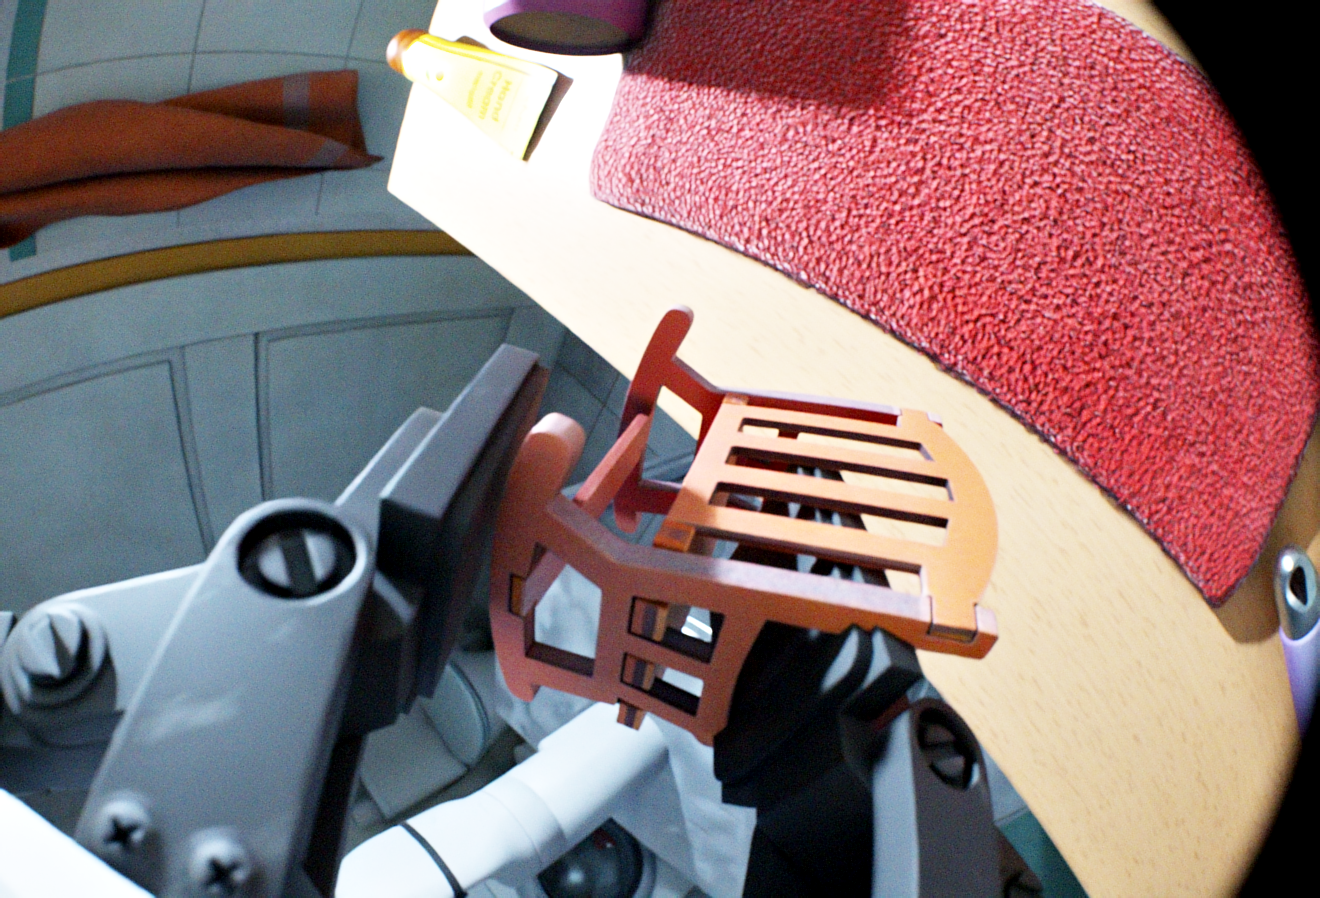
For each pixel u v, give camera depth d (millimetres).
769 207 159
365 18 552
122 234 566
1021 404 119
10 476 632
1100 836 107
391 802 1656
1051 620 127
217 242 693
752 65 141
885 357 155
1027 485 128
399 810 1659
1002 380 122
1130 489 95
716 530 58
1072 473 114
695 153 172
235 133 490
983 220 108
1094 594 113
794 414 78
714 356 207
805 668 51
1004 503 135
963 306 123
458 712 1632
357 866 330
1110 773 107
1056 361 104
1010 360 117
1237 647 64
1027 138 86
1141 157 58
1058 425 110
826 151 136
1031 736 135
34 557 763
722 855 465
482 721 1583
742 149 158
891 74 109
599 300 243
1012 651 140
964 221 113
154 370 755
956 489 57
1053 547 124
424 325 1118
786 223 157
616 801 438
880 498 58
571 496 649
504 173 263
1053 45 62
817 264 156
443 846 354
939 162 111
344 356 1038
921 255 127
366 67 625
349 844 1628
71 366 622
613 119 190
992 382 125
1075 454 109
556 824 395
